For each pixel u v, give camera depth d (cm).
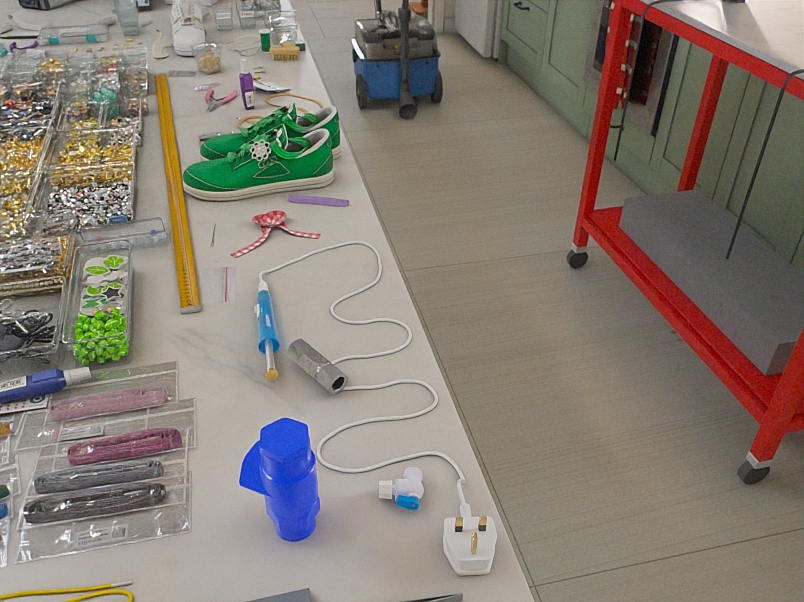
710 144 237.1
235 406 83.1
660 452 177.4
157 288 102.1
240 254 109.1
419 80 351.5
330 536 68.9
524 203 280.9
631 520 161.1
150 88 167.2
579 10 313.5
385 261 108.1
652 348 209.9
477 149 321.5
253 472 64.6
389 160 311.6
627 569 151.1
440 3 453.2
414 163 309.4
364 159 312.3
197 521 70.2
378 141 327.8
